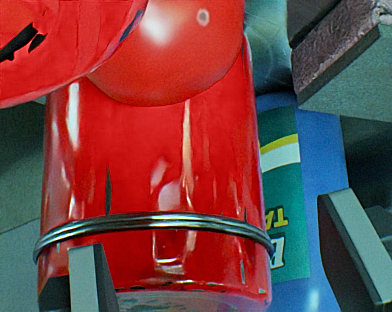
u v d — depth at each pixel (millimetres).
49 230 296
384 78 336
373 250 141
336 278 156
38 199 770
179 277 265
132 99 263
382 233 150
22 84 137
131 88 257
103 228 275
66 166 301
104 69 259
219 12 256
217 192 288
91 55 129
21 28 124
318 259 352
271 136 391
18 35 125
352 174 457
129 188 284
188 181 286
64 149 306
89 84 313
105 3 116
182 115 300
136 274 265
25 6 119
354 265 139
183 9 251
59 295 151
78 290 145
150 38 248
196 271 267
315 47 352
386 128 449
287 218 366
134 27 124
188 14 251
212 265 271
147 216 275
